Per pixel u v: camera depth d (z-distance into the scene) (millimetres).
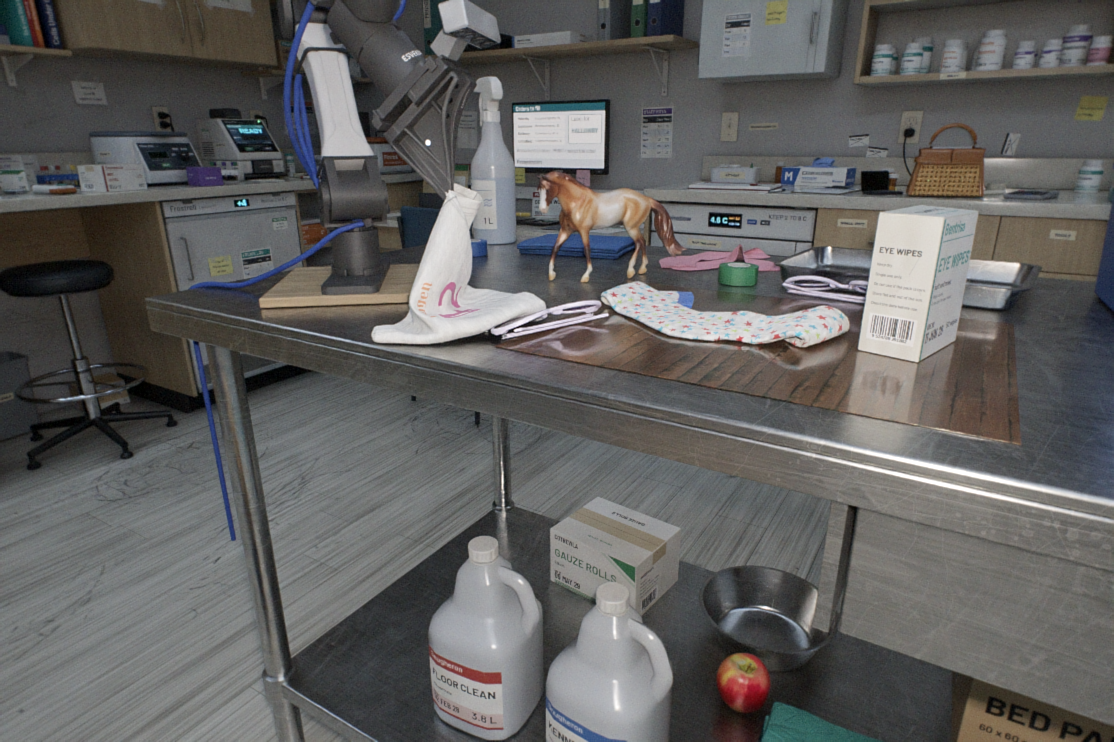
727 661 1045
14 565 1854
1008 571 446
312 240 3216
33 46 2475
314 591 1738
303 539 1962
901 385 563
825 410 516
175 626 1618
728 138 2847
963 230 620
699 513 2086
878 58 2325
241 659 1514
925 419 496
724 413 512
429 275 701
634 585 1215
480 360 636
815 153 2694
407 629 1223
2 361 2692
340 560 1864
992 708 904
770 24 2399
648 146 3045
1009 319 766
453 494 2204
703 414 511
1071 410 514
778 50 2410
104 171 2381
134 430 2700
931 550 469
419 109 675
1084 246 1857
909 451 449
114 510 2122
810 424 491
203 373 999
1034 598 443
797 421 497
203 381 1002
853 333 711
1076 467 427
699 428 515
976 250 1990
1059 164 2289
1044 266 1916
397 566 1836
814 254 1057
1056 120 2280
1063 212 1849
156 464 2419
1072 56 2118
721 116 2842
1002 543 426
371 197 866
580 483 2269
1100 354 643
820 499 2163
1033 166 2327
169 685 1445
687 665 1137
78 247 2860
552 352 654
